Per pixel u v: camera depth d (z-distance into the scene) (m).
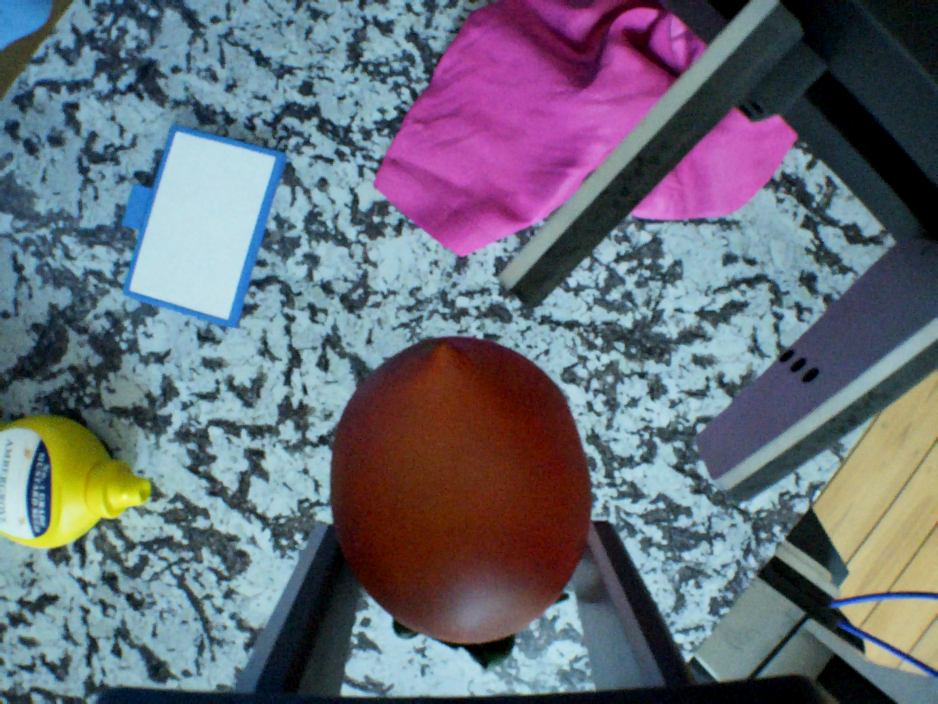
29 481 0.346
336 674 0.105
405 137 0.392
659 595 0.403
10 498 0.346
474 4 0.393
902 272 0.096
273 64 0.394
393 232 0.397
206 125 0.394
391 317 0.398
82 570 0.401
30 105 0.393
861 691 0.429
